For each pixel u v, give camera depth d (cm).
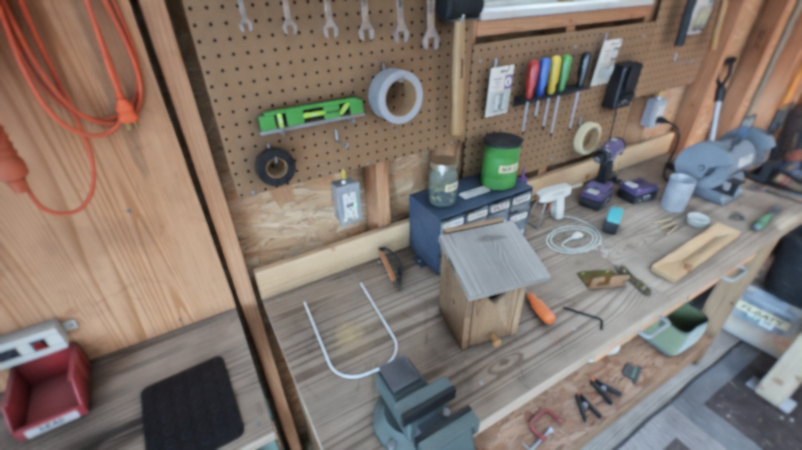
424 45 85.2
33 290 73.6
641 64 124.9
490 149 105.0
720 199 135.8
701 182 133.2
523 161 127.1
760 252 150.6
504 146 102.2
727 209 134.2
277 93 78.4
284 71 77.1
